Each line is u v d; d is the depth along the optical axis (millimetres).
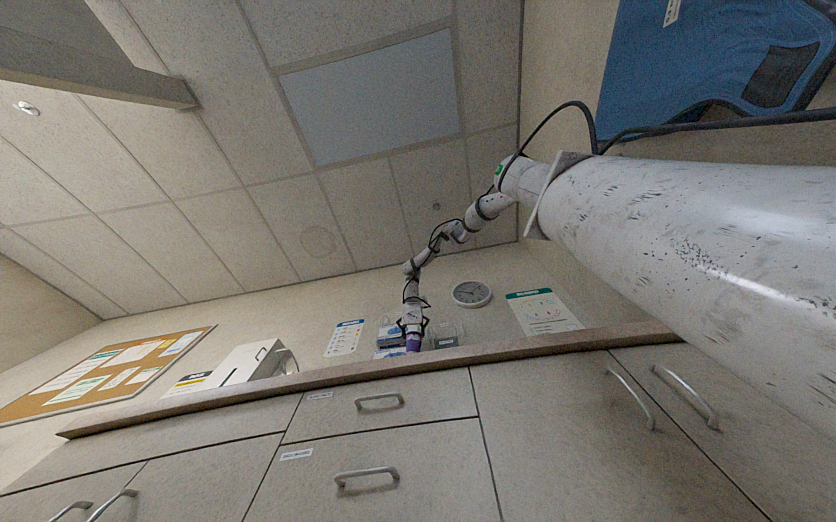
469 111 1637
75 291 2368
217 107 1630
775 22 452
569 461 390
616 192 247
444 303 1604
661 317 203
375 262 2245
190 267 2252
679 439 394
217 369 1356
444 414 484
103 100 1632
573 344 536
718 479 357
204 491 476
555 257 1507
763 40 462
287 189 1893
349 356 1375
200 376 1516
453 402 501
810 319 130
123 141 1741
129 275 2288
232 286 2368
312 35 1452
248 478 473
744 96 485
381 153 1759
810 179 160
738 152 594
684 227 183
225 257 2202
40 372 1975
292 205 1958
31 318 2224
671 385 457
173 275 2294
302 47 1477
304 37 1456
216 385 1253
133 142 1742
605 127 792
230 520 429
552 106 1258
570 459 392
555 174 347
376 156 1769
